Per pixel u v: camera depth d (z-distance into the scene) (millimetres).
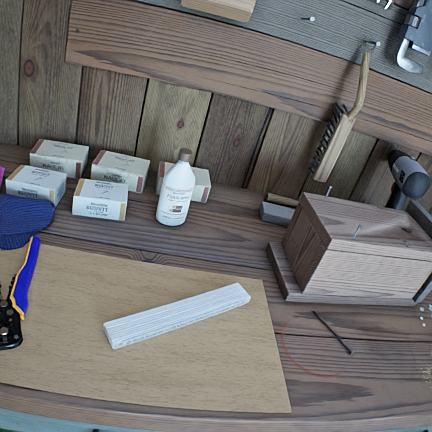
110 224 672
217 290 576
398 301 679
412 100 804
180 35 701
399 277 635
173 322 500
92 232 639
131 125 826
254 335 539
